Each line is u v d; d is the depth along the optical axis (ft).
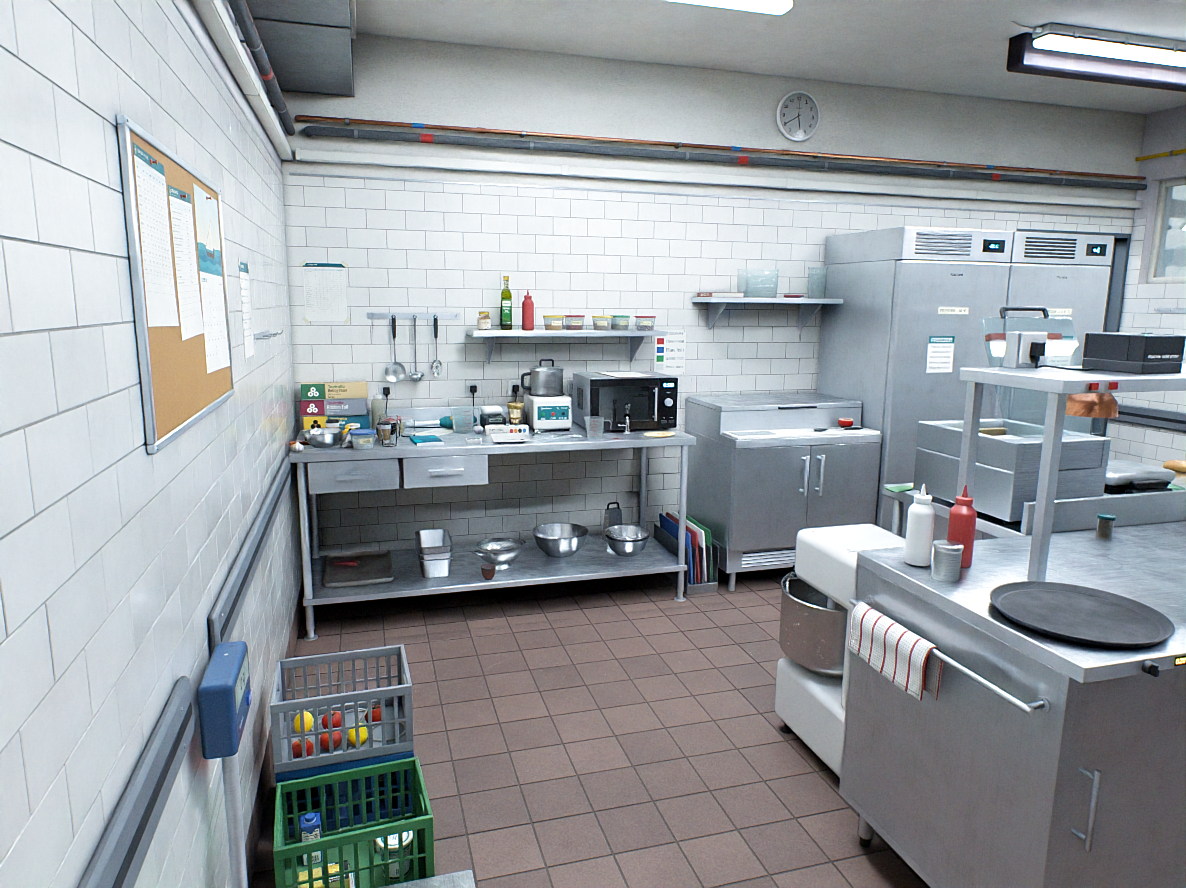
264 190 10.251
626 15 11.888
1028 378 6.388
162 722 4.212
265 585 8.792
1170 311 17.250
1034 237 14.394
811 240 15.772
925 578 6.559
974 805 5.946
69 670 3.082
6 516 2.604
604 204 14.456
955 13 11.657
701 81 14.578
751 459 13.655
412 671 11.096
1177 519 8.393
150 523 4.300
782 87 15.049
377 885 7.011
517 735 9.497
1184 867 5.781
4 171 2.694
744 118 14.940
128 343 4.037
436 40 13.135
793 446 13.878
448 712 10.007
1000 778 5.686
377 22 12.310
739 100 14.851
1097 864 5.501
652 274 14.945
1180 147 16.924
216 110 6.909
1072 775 5.273
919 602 6.454
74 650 3.142
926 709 6.424
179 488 4.995
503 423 13.740
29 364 2.833
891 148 15.938
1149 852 5.638
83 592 3.266
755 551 14.185
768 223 15.443
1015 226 17.111
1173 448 17.329
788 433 13.980
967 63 14.062
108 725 3.499
